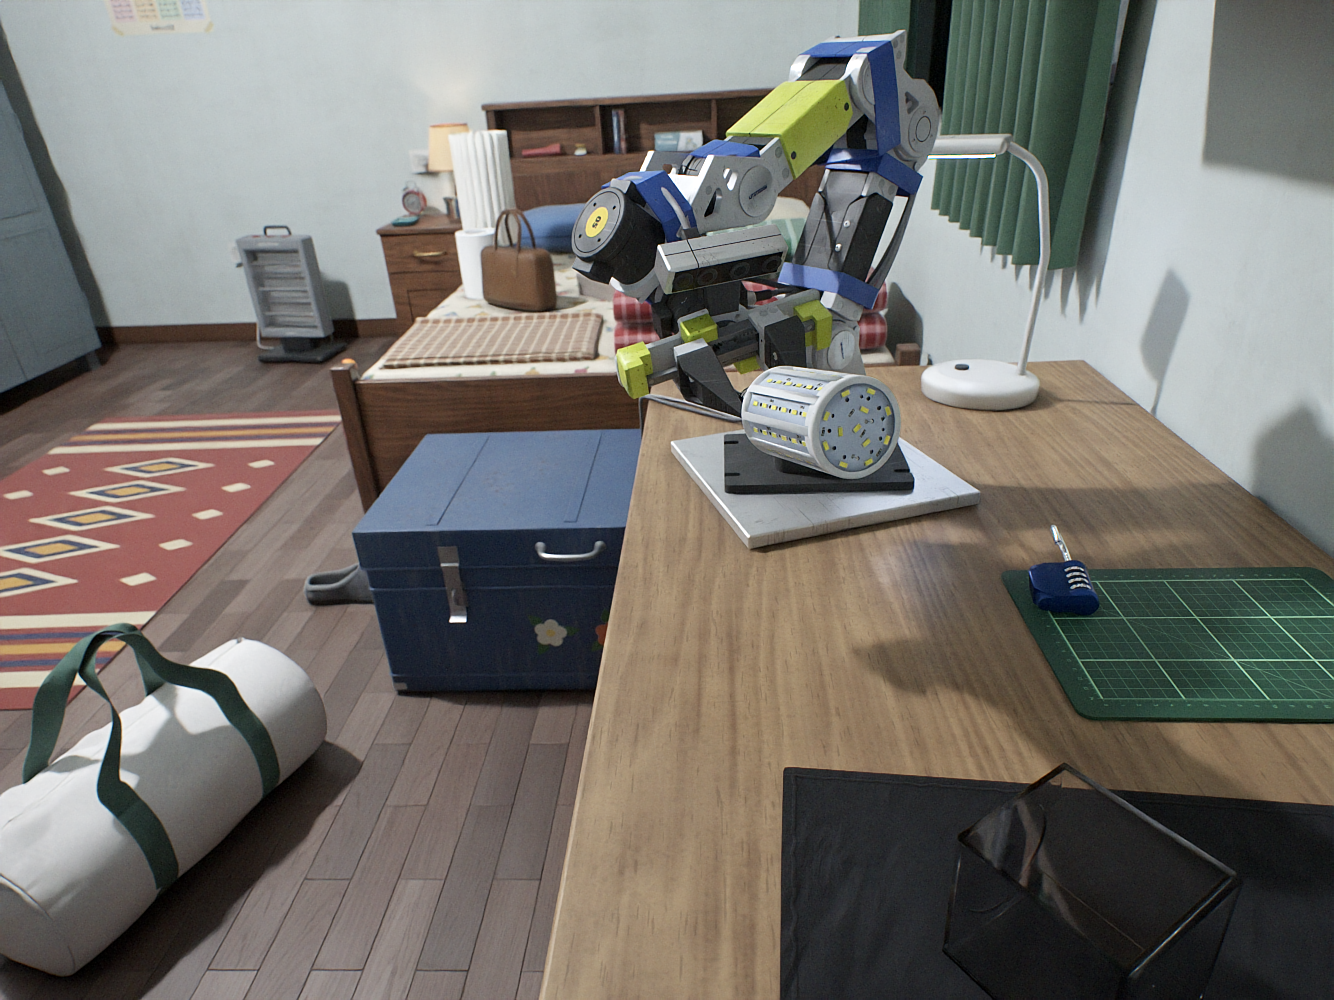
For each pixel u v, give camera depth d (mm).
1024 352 1021
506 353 2210
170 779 1314
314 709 1538
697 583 718
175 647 1969
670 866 469
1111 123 1110
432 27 3606
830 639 641
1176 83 958
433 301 3743
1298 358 765
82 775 1274
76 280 3798
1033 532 765
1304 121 756
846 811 495
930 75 2420
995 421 991
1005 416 1003
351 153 3849
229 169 3910
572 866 472
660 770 532
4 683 1878
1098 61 1038
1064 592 645
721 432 1006
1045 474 865
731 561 747
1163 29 985
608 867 470
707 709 579
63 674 1269
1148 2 1018
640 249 633
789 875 459
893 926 430
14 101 3835
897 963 413
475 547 1596
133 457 2977
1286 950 412
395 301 3744
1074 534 758
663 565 747
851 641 637
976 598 679
